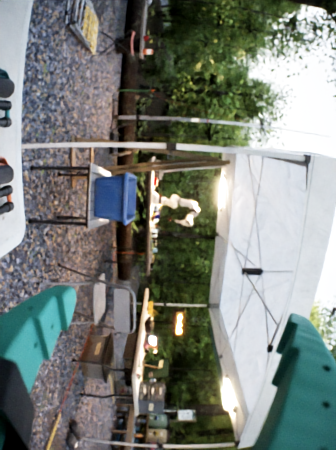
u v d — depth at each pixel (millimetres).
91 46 2531
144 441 4746
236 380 3468
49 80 1885
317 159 1562
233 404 2922
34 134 1775
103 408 3984
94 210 1891
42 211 2052
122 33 4183
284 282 3910
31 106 1682
